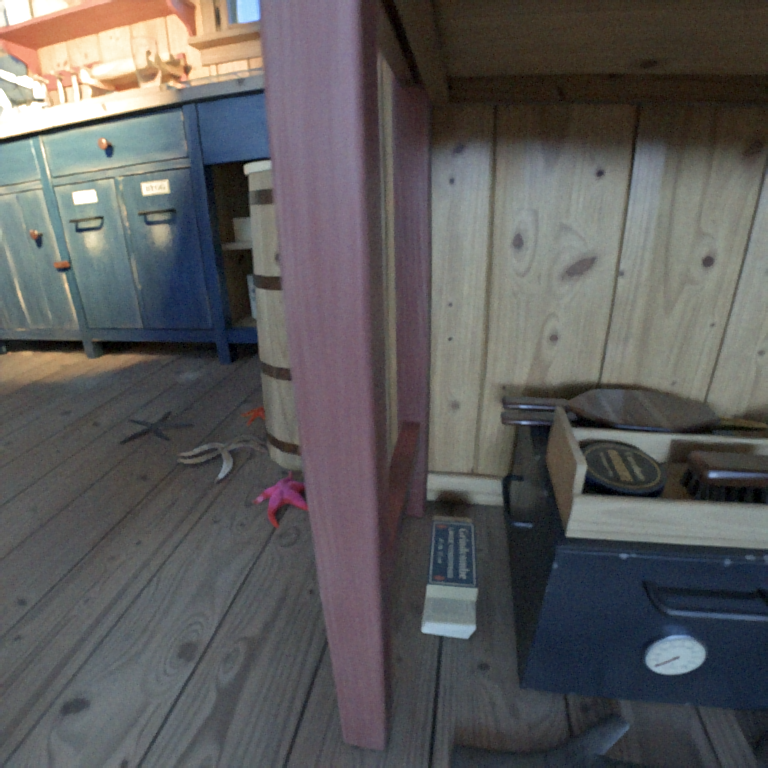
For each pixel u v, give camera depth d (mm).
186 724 402
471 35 327
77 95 1651
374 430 232
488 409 668
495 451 692
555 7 272
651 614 350
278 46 162
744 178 465
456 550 550
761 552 317
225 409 1093
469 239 568
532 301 584
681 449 420
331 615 300
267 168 635
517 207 539
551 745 375
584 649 383
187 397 1170
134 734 391
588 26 301
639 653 372
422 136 472
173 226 1242
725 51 332
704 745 359
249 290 1426
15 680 435
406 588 568
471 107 500
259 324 772
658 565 327
